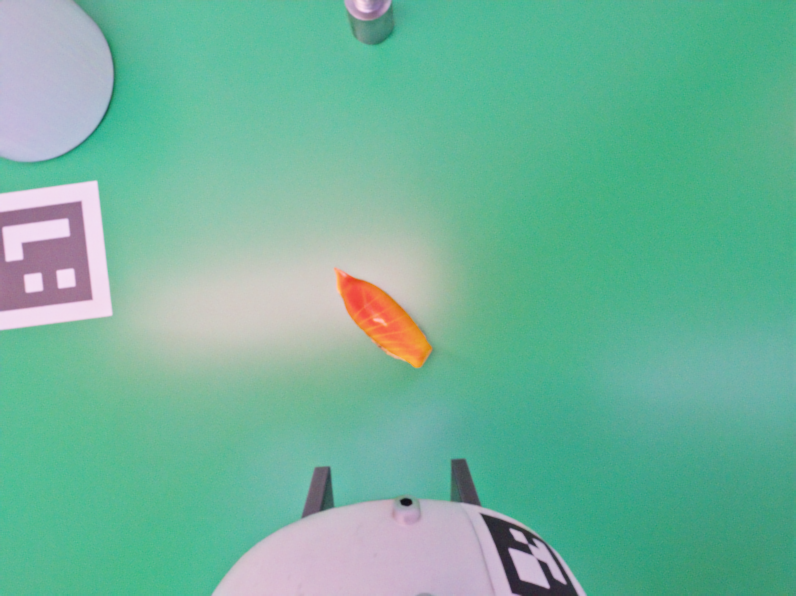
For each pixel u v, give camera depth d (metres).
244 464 0.235
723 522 0.227
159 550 0.236
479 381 0.232
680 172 0.230
